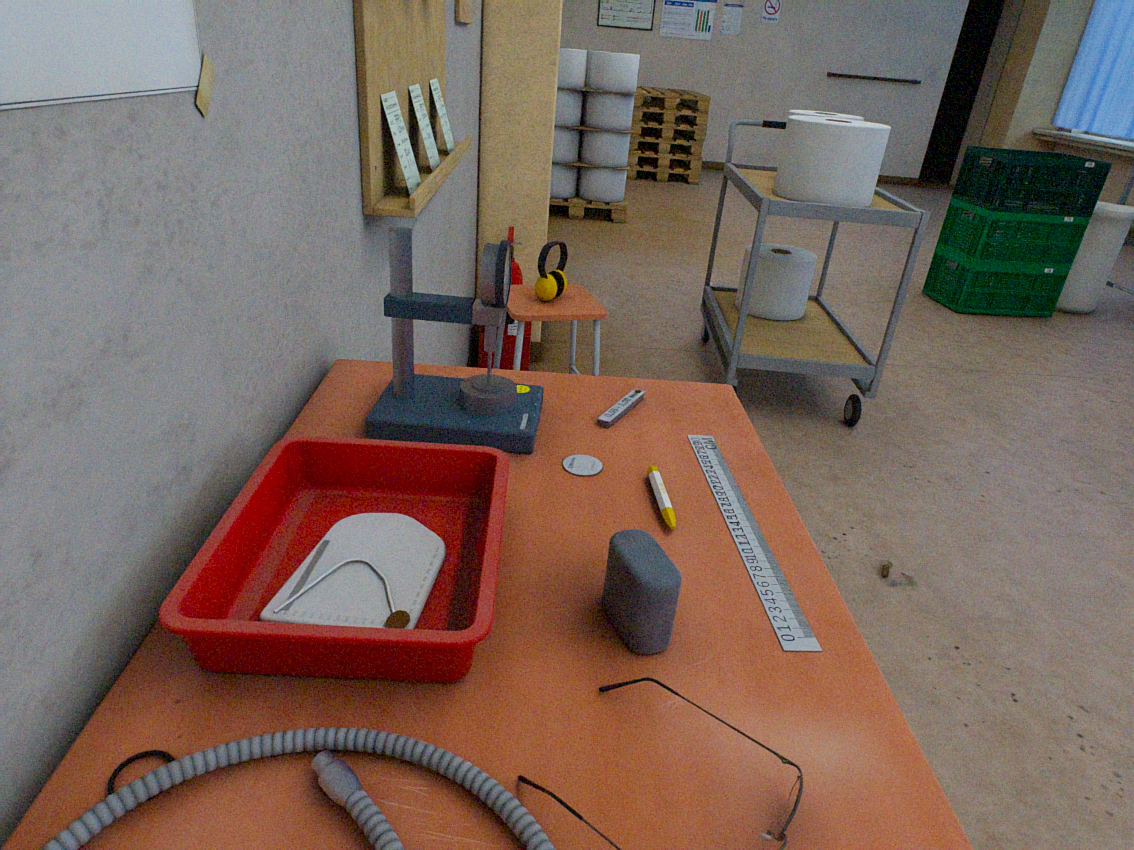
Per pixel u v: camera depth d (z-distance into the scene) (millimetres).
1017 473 2595
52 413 397
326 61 839
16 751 385
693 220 6142
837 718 470
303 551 570
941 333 3947
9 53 347
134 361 475
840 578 1982
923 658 1734
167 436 524
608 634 521
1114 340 4076
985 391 3258
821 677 500
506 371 920
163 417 517
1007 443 2805
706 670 498
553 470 715
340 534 581
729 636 529
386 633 437
